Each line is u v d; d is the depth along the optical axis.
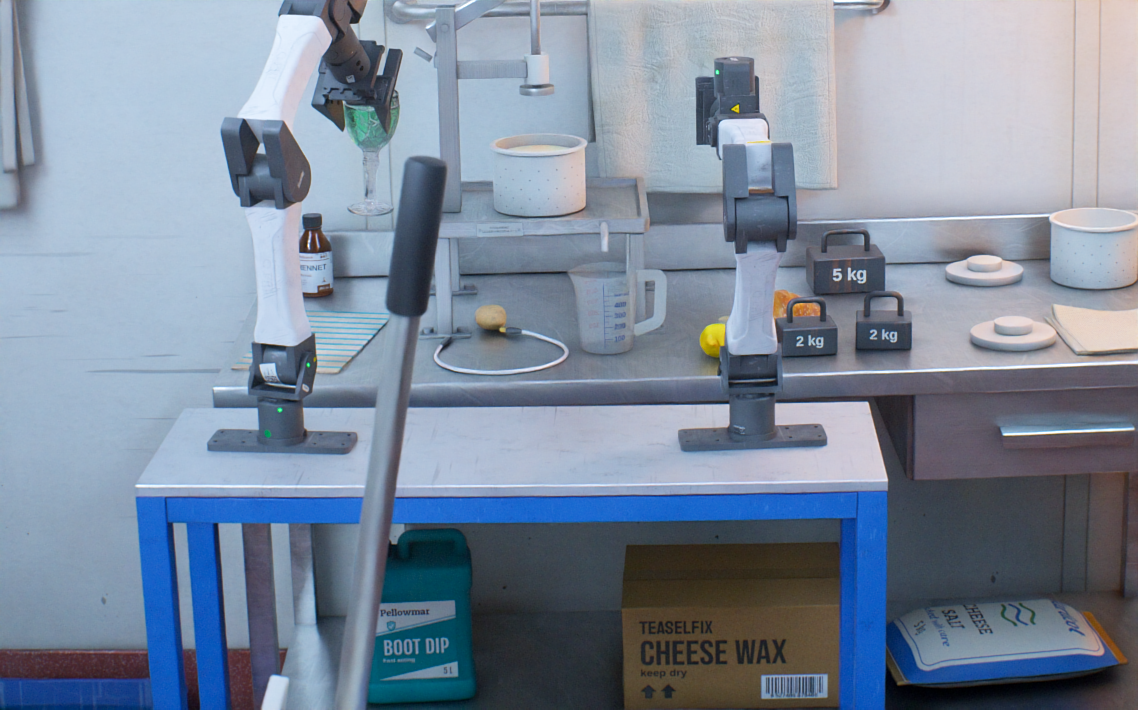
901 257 4.114
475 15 3.763
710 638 3.758
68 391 4.150
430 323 3.800
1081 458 3.561
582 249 4.095
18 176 4.056
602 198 3.889
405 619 3.794
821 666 3.762
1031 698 3.782
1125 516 4.174
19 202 4.063
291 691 3.866
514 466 3.178
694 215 4.130
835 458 3.185
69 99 4.064
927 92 4.106
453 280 3.972
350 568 4.219
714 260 4.105
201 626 3.460
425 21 4.060
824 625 3.751
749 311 3.168
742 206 3.069
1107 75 4.110
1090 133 4.127
